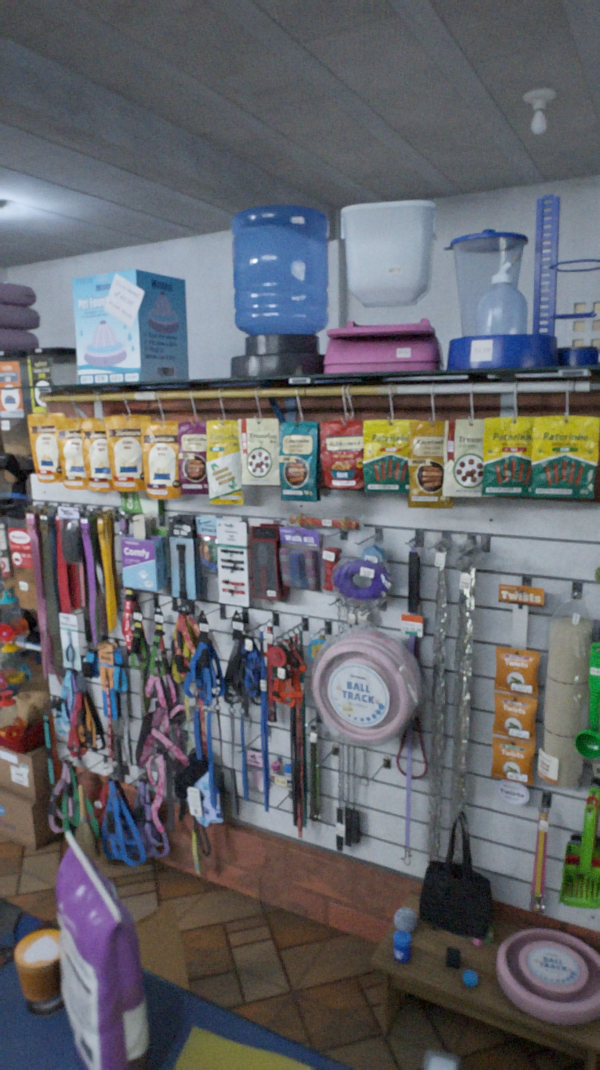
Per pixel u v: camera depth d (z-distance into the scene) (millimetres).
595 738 1676
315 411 2070
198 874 2651
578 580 1757
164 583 2305
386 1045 1926
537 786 1896
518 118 2918
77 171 3508
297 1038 1954
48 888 2595
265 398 2146
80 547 2475
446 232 4104
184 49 2305
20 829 2839
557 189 3776
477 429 1655
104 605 2536
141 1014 849
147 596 2469
